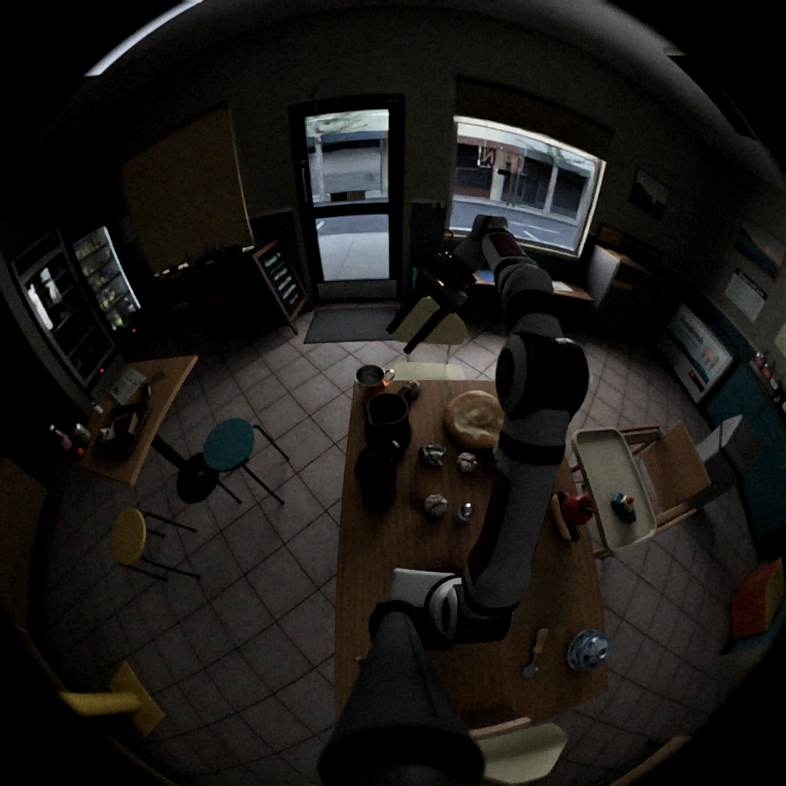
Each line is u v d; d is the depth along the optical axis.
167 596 0.844
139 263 1.912
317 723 0.546
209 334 2.417
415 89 1.090
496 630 0.214
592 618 0.395
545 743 0.188
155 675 0.458
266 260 1.875
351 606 0.470
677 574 0.826
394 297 2.722
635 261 1.869
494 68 0.838
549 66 0.674
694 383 1.749
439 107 1.218
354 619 0.450
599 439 0.735
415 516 0.618
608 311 2.176
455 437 0.737
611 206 1.650
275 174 1.607
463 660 0.381
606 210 1.703
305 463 1.495
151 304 2.393
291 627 0.893
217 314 2.692
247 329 2.429
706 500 0.896
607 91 0.657
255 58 0.622
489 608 0.198
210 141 1.170
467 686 0.334
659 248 1.827
